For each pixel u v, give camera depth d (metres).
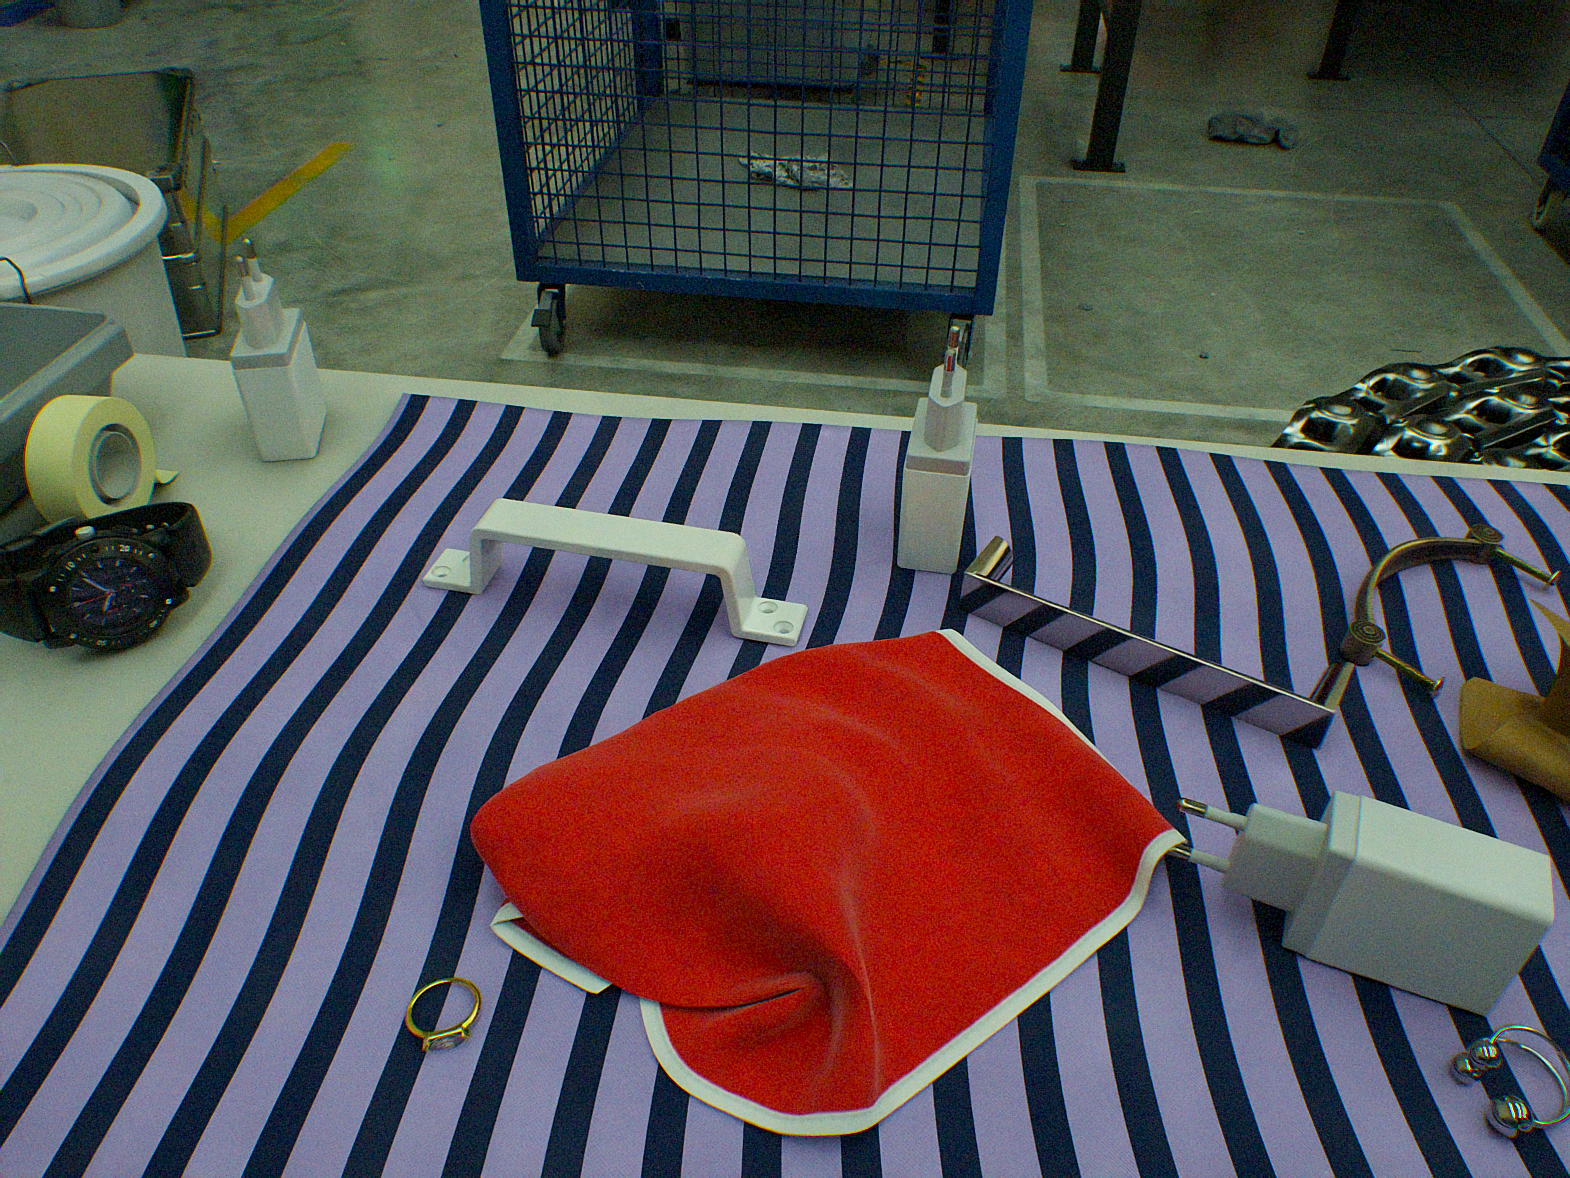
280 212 3.142
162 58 4.270
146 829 0.369
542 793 0.351
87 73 4.114
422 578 0.470
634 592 0.465
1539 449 1.877
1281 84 4.170
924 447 0.450
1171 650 0.414
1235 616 0.458
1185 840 0.352
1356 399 2.012
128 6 4.860
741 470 0.533
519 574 0.473
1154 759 0.398
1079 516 0.509
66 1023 0.317
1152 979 0.332
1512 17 4.975
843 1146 0.294
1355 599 0.467
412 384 0.599
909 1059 0.311
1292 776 0.393
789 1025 0.312
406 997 0.325
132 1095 0.302
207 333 2.572
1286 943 0.337
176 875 0.356
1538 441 1.889
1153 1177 0.289
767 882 0.318
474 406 0.575
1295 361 2.547
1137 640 0.419
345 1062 0.310
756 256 2.347
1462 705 0.418
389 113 3.806
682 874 0.330
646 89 3.262
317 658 0.432
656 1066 0.310
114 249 1.589
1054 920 0.344
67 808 0.380
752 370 2.489
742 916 0.323
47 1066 0.308
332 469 0.537
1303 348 2.595
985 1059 0.313
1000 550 0.461
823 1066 0.304
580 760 0.370
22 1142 0.292
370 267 2.874
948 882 0.356
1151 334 2.640
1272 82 4.189
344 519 0.500
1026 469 0.536
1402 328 2.677
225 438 0.557
